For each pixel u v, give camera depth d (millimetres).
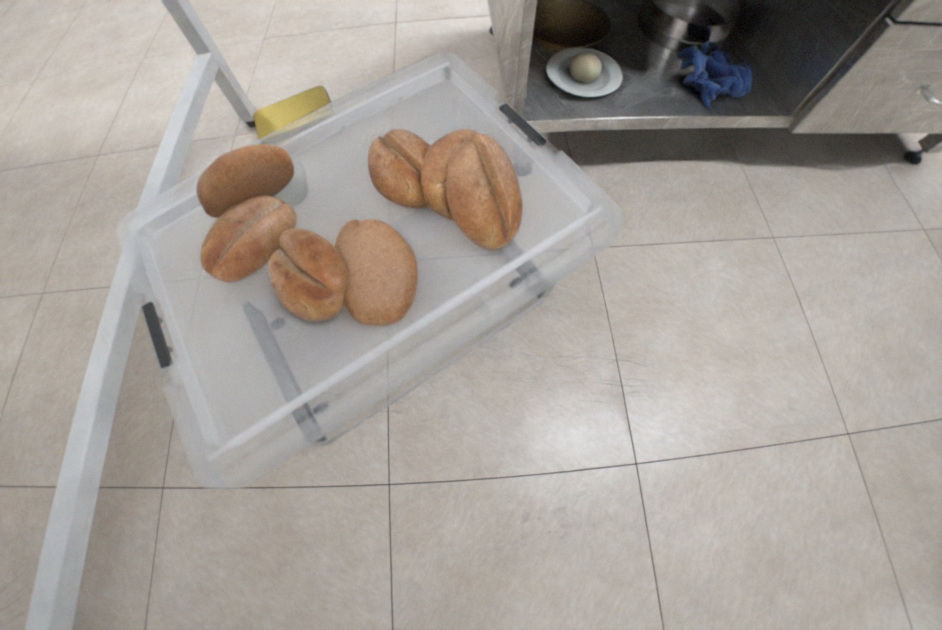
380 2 1146
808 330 699
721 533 574
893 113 643
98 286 783
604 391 671
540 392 674
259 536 593
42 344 734
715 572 553
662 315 721
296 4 1165
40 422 670
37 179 919
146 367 709
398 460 637
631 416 653
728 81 666
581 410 660
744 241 778
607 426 648
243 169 417
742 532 573
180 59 1082
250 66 1047
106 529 597
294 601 556
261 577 569
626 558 568
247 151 417
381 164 455
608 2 827
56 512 416
